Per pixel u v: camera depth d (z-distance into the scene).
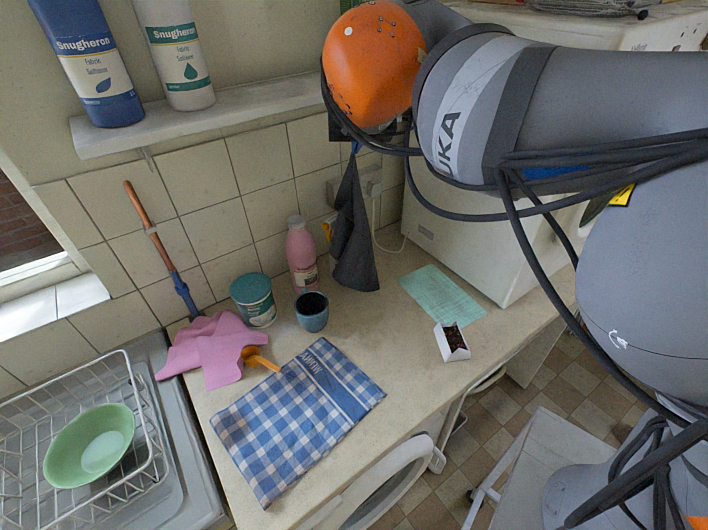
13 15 0.508
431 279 1.068
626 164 0.216
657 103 0.230
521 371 1.710
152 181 0.735
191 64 0.568
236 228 0.919
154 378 0.842
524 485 0.725
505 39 0.292
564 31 0.576
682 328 0.180
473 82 0.283
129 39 0.596
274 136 0.839
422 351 0.878
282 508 0.636
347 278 0.971
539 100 0.258
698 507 0.375
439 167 0.352
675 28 0.602
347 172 0.807
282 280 1.084
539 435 0.799
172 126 0.560
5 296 0.809
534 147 0.269
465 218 0.317
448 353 0.839
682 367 0.191
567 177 0.245
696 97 0.218
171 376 0.836
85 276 0.871
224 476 0.678
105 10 0.560
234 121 0.609
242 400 0.788
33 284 0.829
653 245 0.188
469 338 0.904
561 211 0.761
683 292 0.176
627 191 0.219
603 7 0.573
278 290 1.051
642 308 0.192
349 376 0.824
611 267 0.206
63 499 0.662
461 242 0.986
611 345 0.225
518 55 0.271
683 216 0.182
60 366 0.844
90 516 0.640
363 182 1.041
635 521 0.477
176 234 0.831
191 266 0.903
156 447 0.728
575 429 0.807
